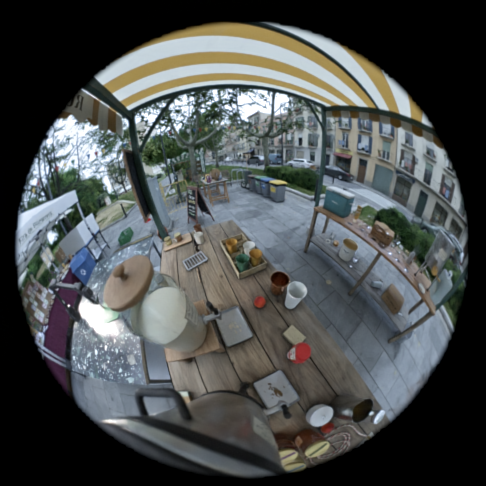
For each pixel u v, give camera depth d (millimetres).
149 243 1325
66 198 723
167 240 992
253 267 738
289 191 4674
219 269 811
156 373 631
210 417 71
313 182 4249
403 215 1468
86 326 428
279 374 343
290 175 5122
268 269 781
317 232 2448
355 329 944
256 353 429
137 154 651
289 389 282
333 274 1613
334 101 601
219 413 89
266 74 360
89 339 356
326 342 406
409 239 1369
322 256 1917
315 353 382
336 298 1322
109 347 396
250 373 362
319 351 384
